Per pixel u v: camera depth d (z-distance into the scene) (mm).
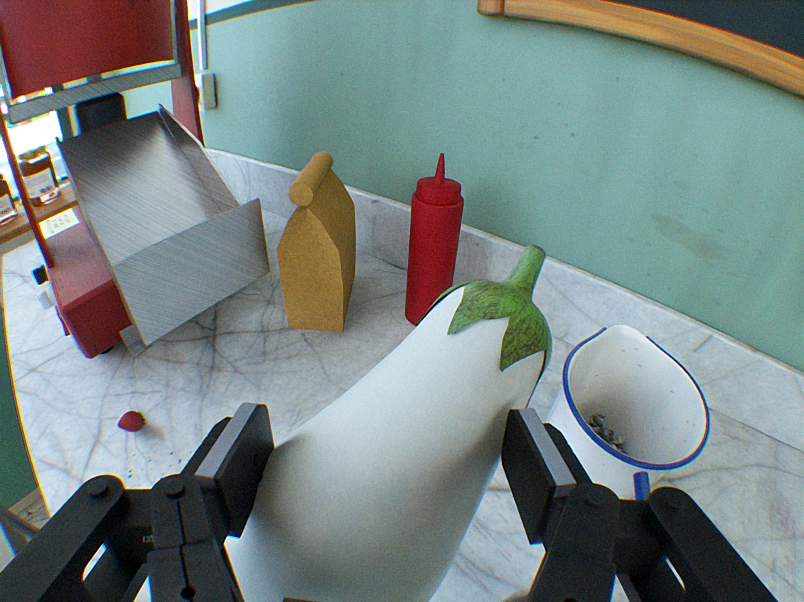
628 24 239
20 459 681
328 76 492
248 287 507
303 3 448
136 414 293
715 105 239
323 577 72
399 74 428
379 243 567
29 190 626
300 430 111
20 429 677
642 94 280
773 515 220
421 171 482
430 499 90
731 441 305
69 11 225
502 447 110
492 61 355
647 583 54
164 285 299
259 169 668
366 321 465
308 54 492
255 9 503
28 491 709
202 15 579
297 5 456
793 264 242
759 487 250
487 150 413
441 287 425
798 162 206
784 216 234
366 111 486
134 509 58
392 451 95
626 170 327
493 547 245
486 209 452
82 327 324
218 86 659
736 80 215
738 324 305
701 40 207
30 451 244
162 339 407
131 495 62
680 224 313
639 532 57
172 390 348
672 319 344
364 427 101
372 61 440
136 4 281
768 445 290
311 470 92
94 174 332
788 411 275
